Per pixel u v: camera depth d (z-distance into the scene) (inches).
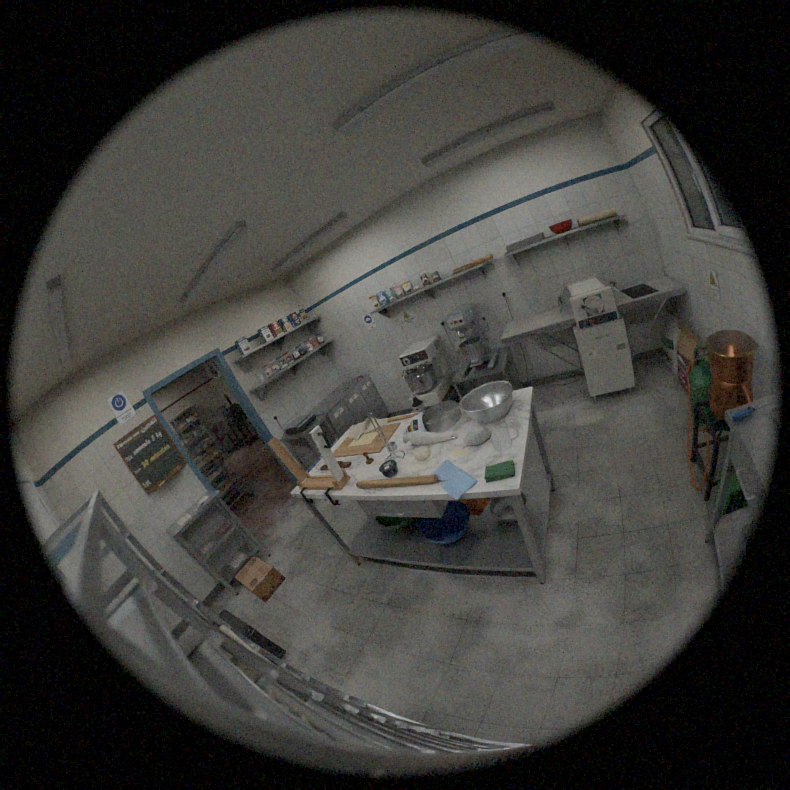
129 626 9.58
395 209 123.54
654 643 27.96
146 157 24.83
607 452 79.49
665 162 44.63
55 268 27.00
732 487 33.16
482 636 51.24
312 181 67.40
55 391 63.36
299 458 148.70
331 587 83.92
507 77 40.63
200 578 93.96
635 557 47.44
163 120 20.31
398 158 75.88
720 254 39.14
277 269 131.96
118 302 59.61
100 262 38.68
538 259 109.47
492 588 61.78
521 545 61.16
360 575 84.45
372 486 62.79
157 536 85.97
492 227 110.99
